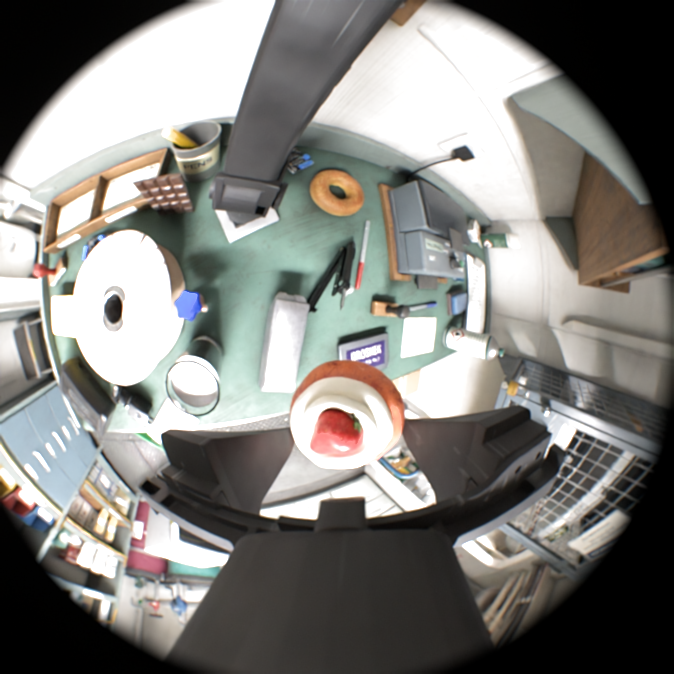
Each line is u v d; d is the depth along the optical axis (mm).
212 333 281
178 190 142
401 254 361
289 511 1394
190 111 84
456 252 357
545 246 291
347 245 339
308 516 1335
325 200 274
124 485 728
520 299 485
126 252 134
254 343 311
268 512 1356
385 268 382
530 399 291
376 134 219
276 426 1390
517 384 330
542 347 396
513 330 545
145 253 149
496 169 183
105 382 191
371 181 328
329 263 334
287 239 296
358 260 354
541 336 398
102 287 125
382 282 385
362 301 375
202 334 274
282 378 283
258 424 1329
